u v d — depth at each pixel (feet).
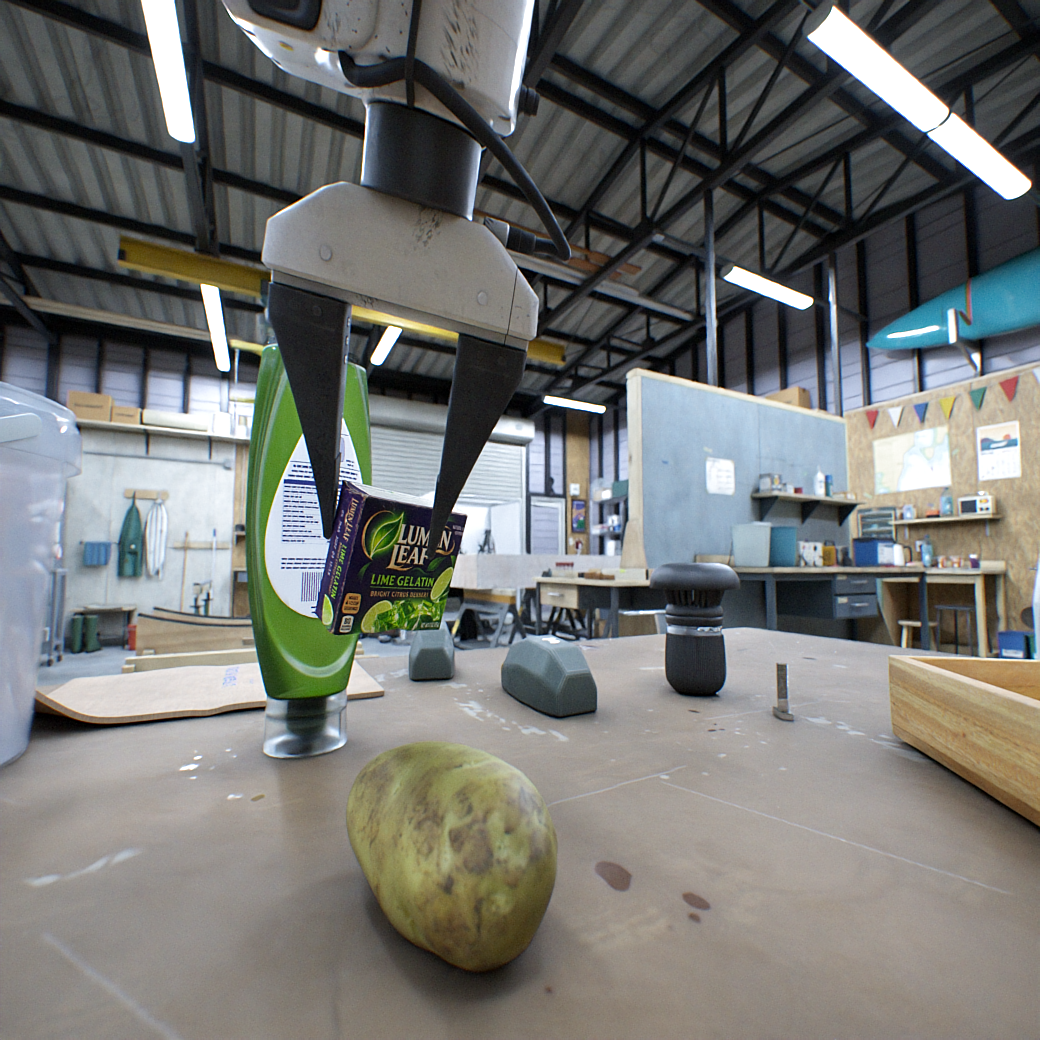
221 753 1.151
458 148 0.773
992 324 15.152
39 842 0.781
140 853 0.752
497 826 0.520
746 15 11.774
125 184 16.148
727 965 0.545
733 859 0.741
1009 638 14.338
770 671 2.062
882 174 16.889
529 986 0.517
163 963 0.545
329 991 0.510
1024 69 12.680
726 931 0.595
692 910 0.631
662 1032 0.466
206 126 13.908
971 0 11.126
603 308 24.110
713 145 15.941
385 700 1.604
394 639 23.566
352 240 0.812
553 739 1.250
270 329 16.093
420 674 1.859
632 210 18.567
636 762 1.105
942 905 0.642
